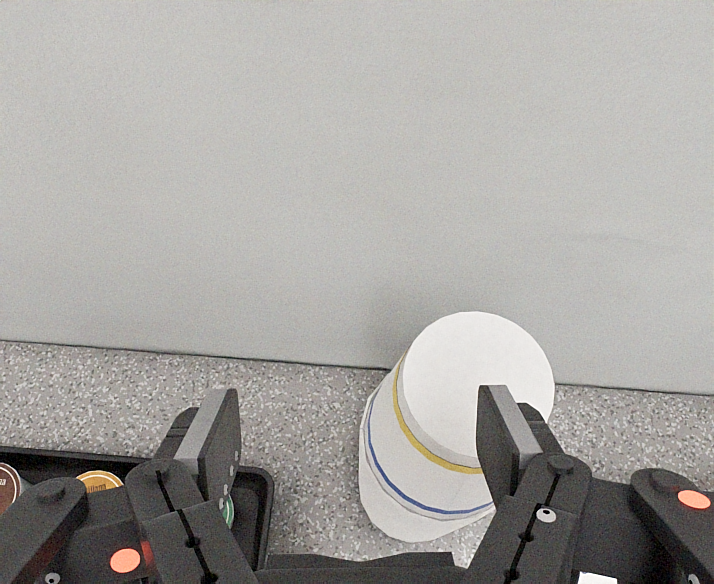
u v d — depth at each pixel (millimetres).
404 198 302
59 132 276
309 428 526
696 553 99
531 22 202
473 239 333
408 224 324
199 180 302
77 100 255
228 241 357
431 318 438
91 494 124
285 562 101
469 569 89
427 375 234
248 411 531
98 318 492
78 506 114
